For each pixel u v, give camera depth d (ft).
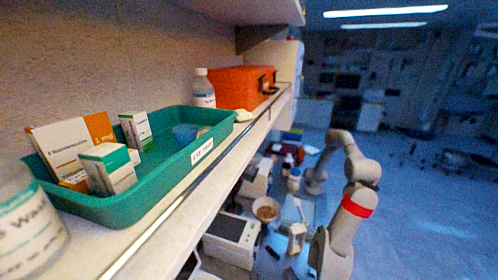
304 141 12.046
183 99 1.774
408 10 6.634
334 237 1.527
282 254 2.241
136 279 0.477
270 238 2.436
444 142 12.028
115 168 0.623
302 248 2.229
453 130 13.189
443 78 11.229
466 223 6.195
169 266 0.507
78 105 0.976
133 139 1.035
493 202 7.096
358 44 12.924
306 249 2.300
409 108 13.505
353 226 1.501
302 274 2.037
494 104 10.914
